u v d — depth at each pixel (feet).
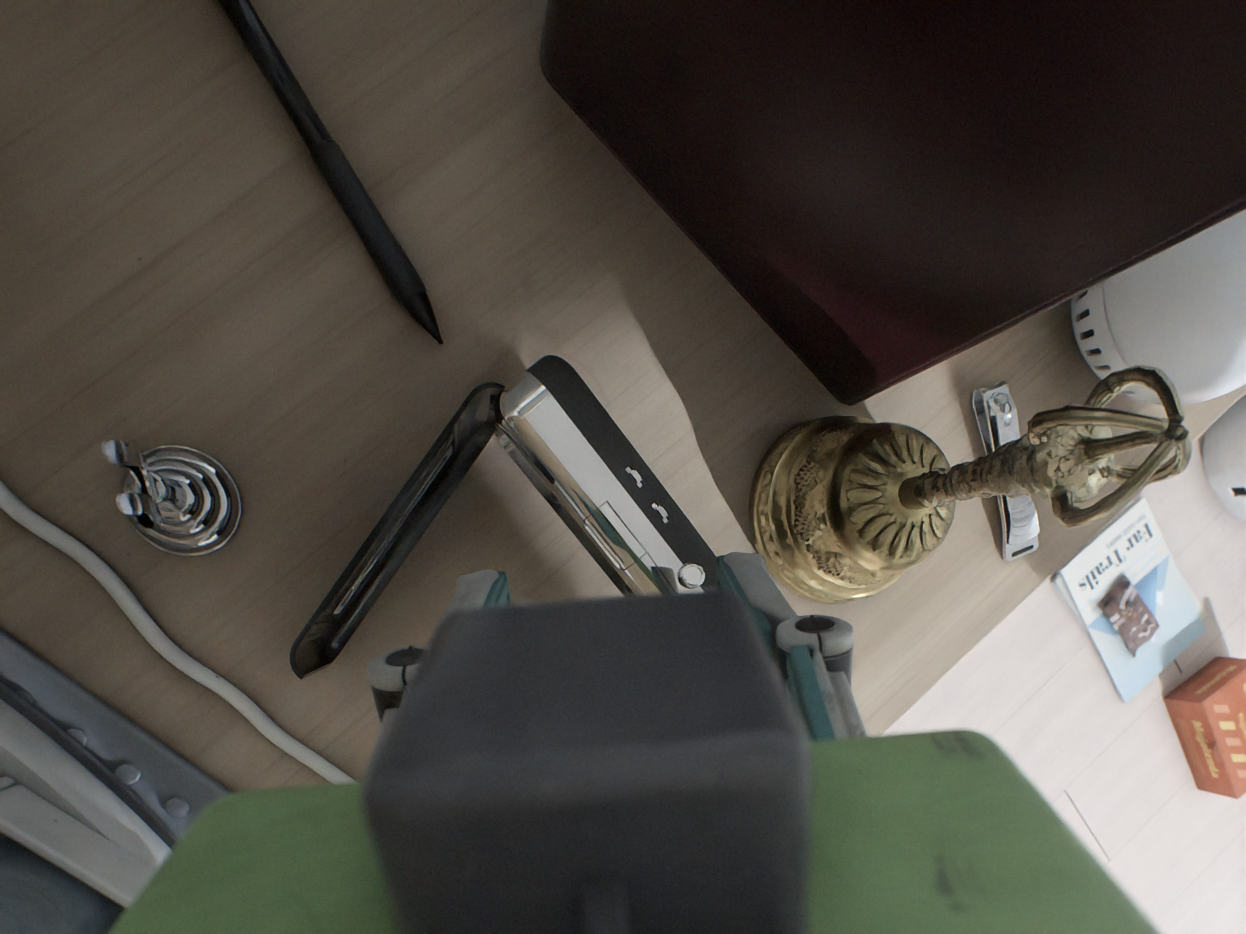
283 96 0.900
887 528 1.006
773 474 1.113
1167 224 0.637
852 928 0.231
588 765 0.183
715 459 1.145
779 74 0.762
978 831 0.269
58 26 0.862
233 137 0.920
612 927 0.180
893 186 0.784
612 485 0.850
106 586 0.941
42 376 0.905
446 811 0.181
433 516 1.042
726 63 0.793
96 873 0.820
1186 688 4.832
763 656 0.231
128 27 0.878
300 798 0.302
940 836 0.267
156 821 0.974
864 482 0.991
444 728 0.196
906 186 0.773
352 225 0.968
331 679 1.046
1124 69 0.567
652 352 1.095
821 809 0.284
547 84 1.003
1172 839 5.105
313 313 0.971
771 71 0.766
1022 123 0.646
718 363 1.124
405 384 1.013
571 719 0.197
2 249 0.878
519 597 1.099
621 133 0.991
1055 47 0.584
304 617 1.024
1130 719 4.839
